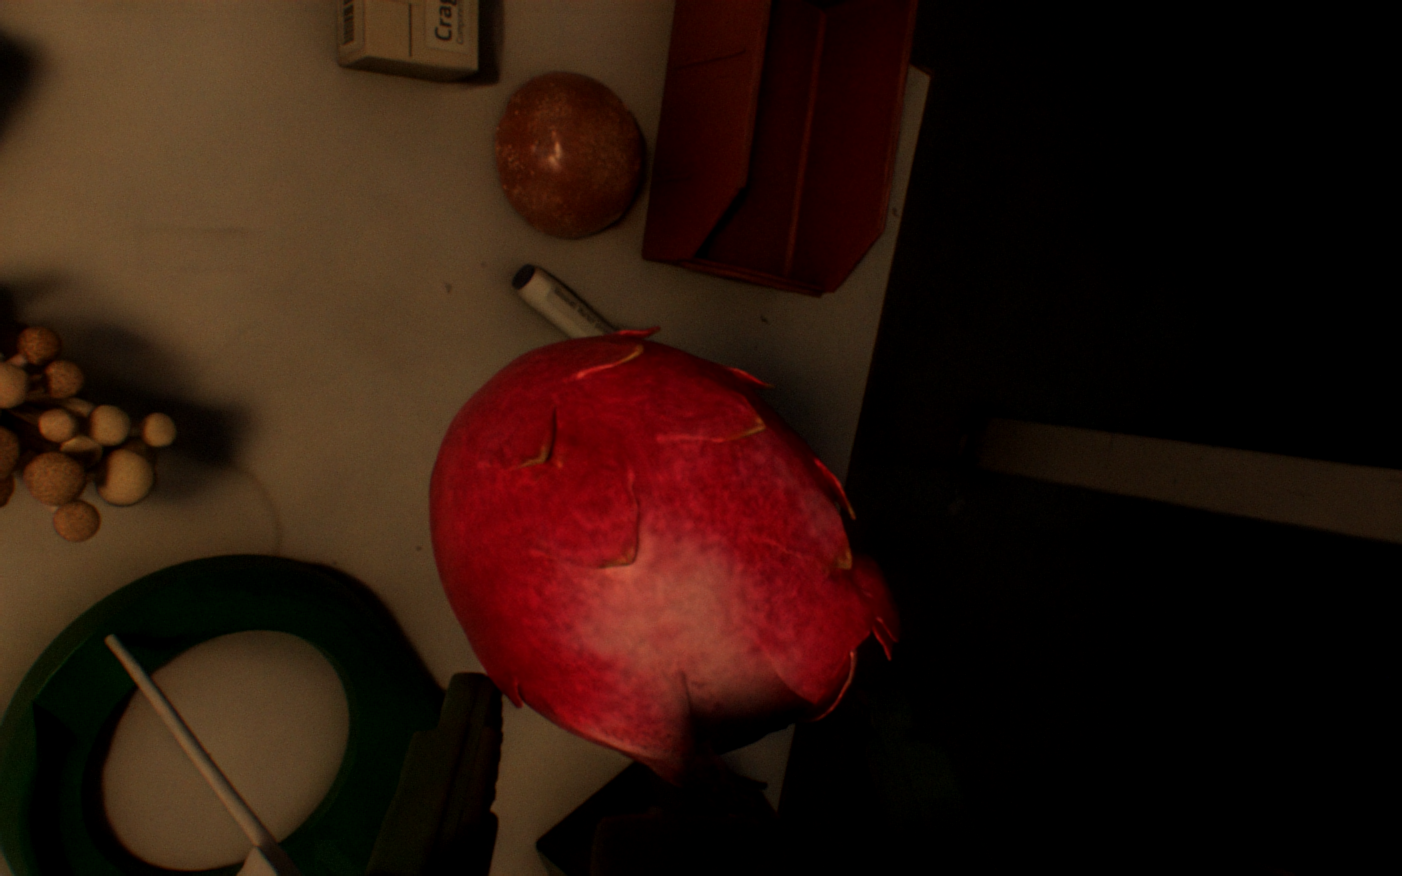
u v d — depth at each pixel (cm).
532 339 53.3
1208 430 252.0
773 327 63.0
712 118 52.5
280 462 46.5
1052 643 222.5
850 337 67.1
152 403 43.1
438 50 44.9
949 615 200.0
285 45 44.5
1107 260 217.4
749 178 59.9
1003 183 193.9
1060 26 198.4
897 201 68.2
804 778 181.1
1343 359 293.6
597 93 50.6
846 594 23.3
